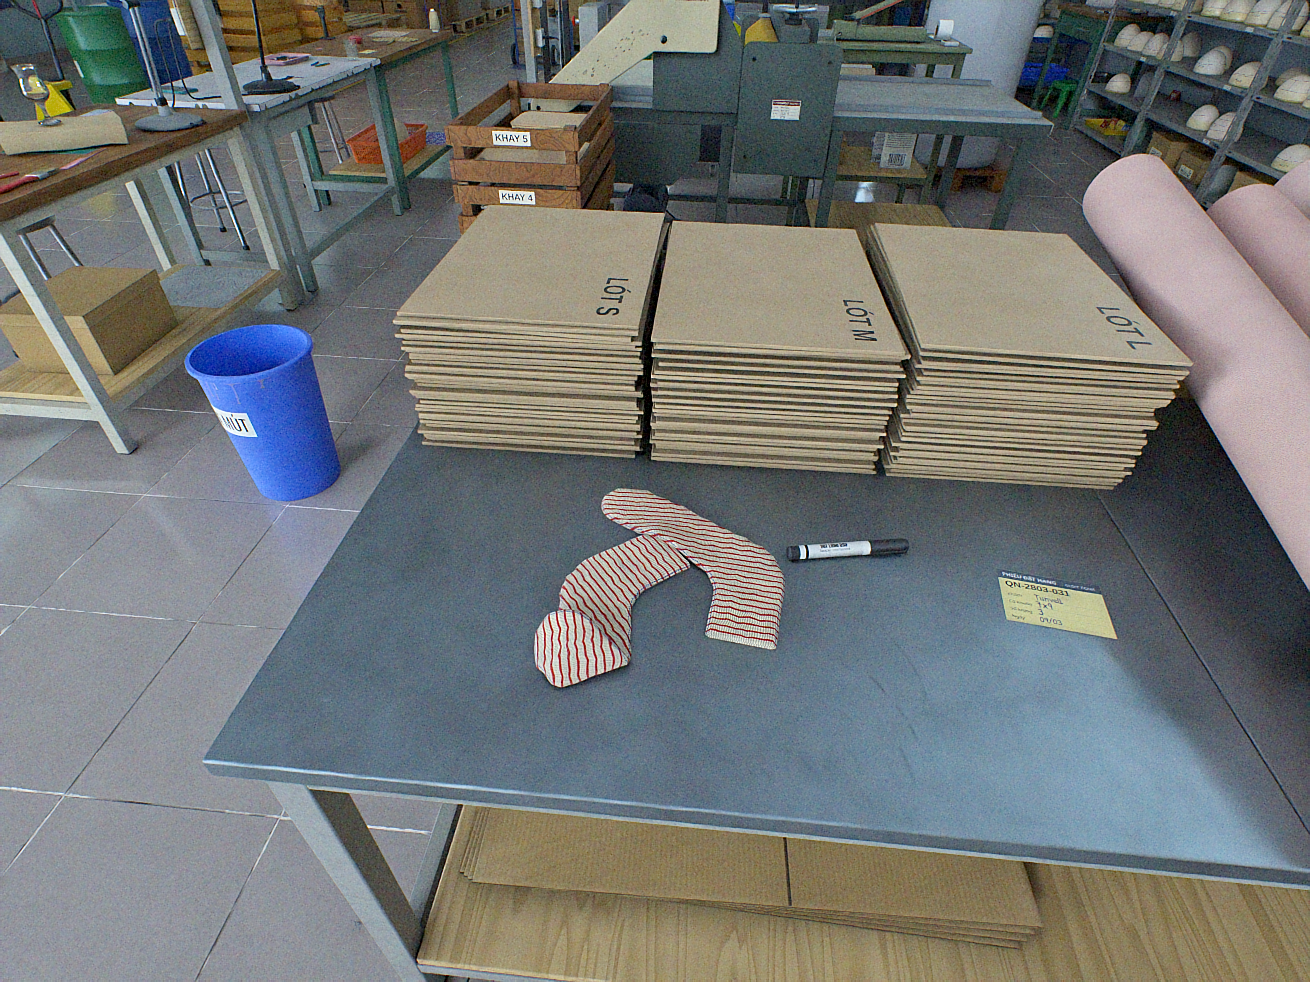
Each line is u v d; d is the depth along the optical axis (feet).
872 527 2.663
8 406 6.697
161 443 7.114
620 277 2.938
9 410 6.728
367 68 10.825
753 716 2.019
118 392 6.762
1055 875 3.414
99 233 11.624
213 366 6.050
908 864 3.327
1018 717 2.034
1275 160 11.834
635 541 2.539
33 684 4.889
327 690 2.058
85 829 4.130
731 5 12.831
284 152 15.729
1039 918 3.160
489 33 32.203
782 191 13.722
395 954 3.043
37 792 4.299
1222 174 13.522
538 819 3.460
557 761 1.900
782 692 2.084
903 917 3.175
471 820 3.564
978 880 3.278
